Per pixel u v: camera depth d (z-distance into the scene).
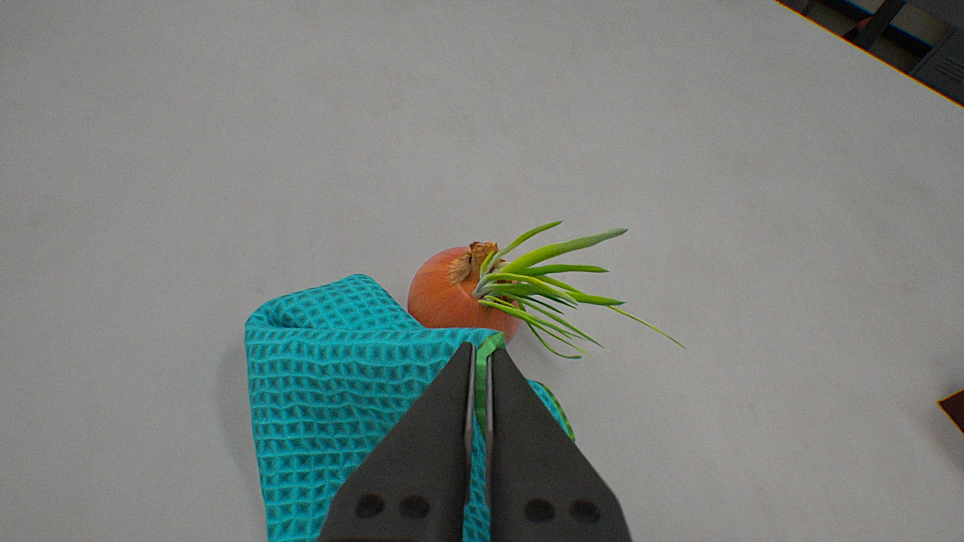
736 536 0.237
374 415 0.191
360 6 0.463
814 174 0.420
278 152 0.337
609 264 0.325
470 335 0.156
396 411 0.185
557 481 0.083
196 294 0.266
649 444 0.257
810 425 0.278
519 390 0.115
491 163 0.364
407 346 0.172
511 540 0.073
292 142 0.344
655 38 0.518
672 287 0.322
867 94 0.519
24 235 0.270
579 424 0.257
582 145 0.393
